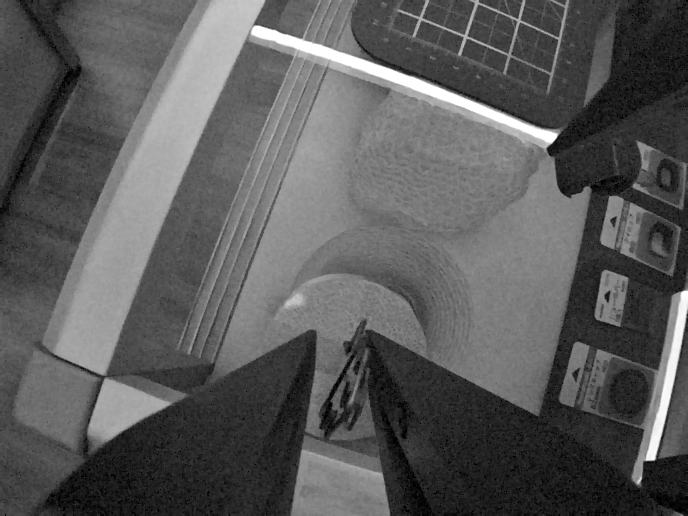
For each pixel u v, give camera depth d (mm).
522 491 52
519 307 570
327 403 107
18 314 1066
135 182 229
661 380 566
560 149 76
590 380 556
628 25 653
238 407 73
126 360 236
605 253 589
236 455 59
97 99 1184
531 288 576
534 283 577
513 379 553
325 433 94
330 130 587
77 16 1223
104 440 207
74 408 207
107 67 1203
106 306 217
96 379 211
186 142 236
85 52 1205
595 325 570
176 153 234
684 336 584
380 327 124
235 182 1180
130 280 221
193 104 240
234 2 253
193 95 241
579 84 265
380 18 259
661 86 62
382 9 260
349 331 124
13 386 1034
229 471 56
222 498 50
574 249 591
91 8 1231
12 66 930
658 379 566
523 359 559
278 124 584
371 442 502
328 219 566
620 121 70
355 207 572
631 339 572
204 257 1139
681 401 565
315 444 240
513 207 592
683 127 641
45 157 1142
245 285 543
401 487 87
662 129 635
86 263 222
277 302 543
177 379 373
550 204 599
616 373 561
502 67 261
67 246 1109
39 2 914
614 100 68
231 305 537
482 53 261
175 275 1124
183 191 241
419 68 255
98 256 221
